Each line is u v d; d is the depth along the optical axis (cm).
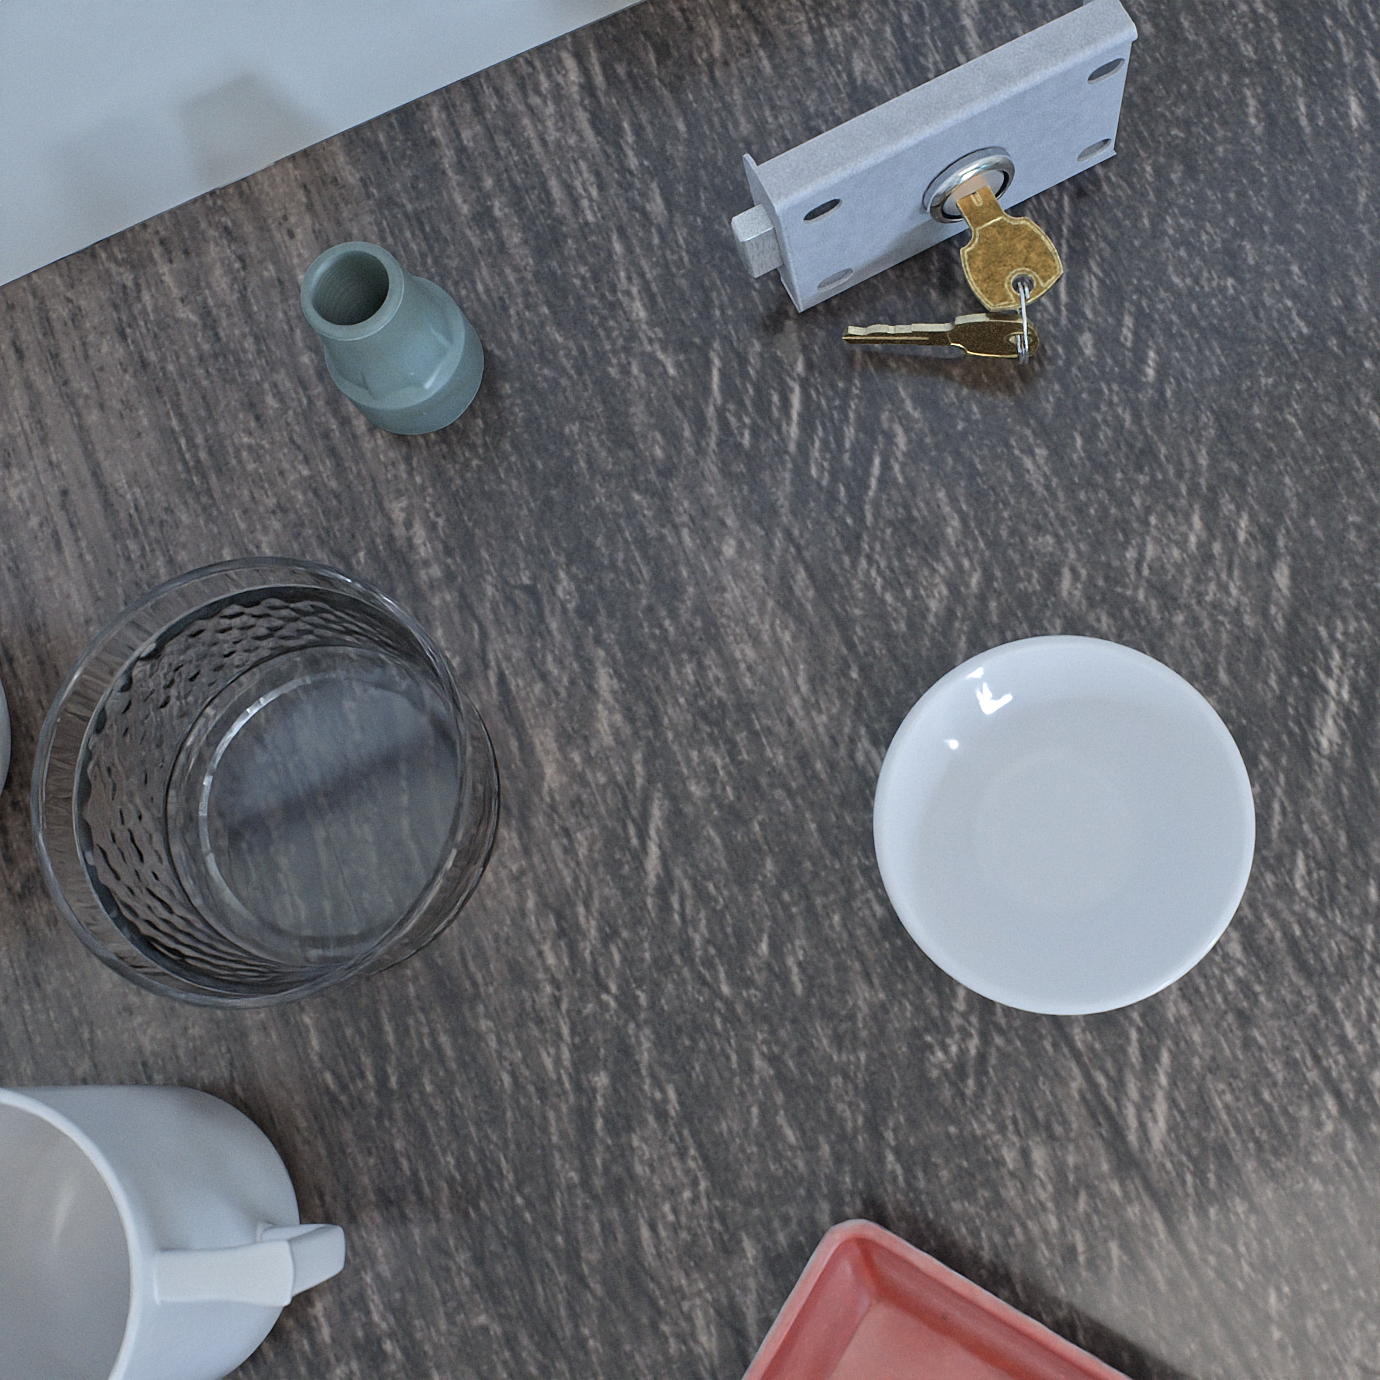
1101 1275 36.4
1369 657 39.1
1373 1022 37.3
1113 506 40.2
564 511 40.9
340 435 41.7
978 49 43.1
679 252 42.3
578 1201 37.3
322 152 43.5
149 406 42.2
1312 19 42.9
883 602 40.0
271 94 41.0
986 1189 36.9
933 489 40.6
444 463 41.4
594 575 40.5
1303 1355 35.8
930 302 41.6
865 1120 37.4
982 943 36.4
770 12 43.7
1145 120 42.5
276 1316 35.6
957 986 37.9
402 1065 38.2
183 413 42.1
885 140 36.4
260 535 41.2
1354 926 37.7
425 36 41.5
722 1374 36.3
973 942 36.3
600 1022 38.1
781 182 36.3
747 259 39.1
